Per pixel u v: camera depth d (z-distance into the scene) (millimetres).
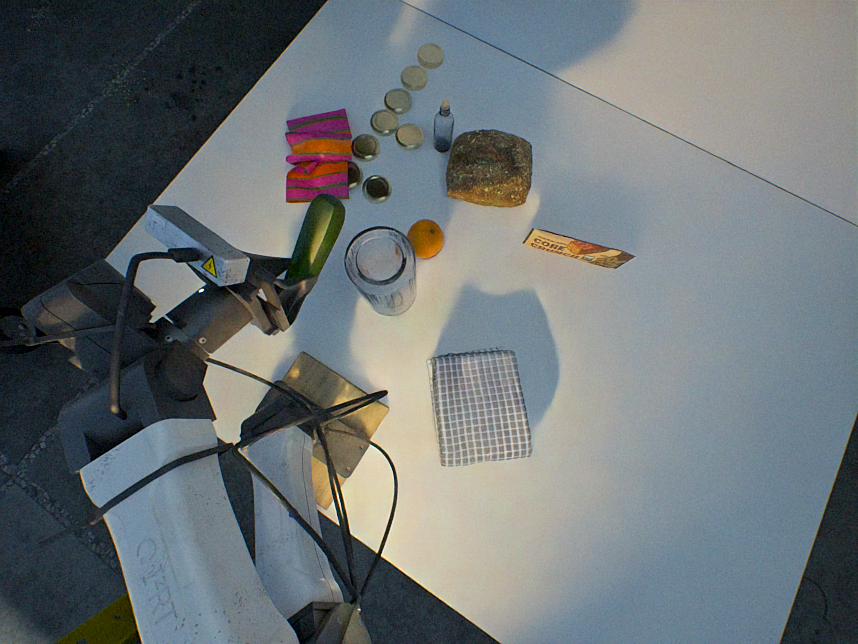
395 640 1185
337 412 549
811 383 567
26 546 1253
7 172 1584
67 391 1371
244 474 1301
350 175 643
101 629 920
